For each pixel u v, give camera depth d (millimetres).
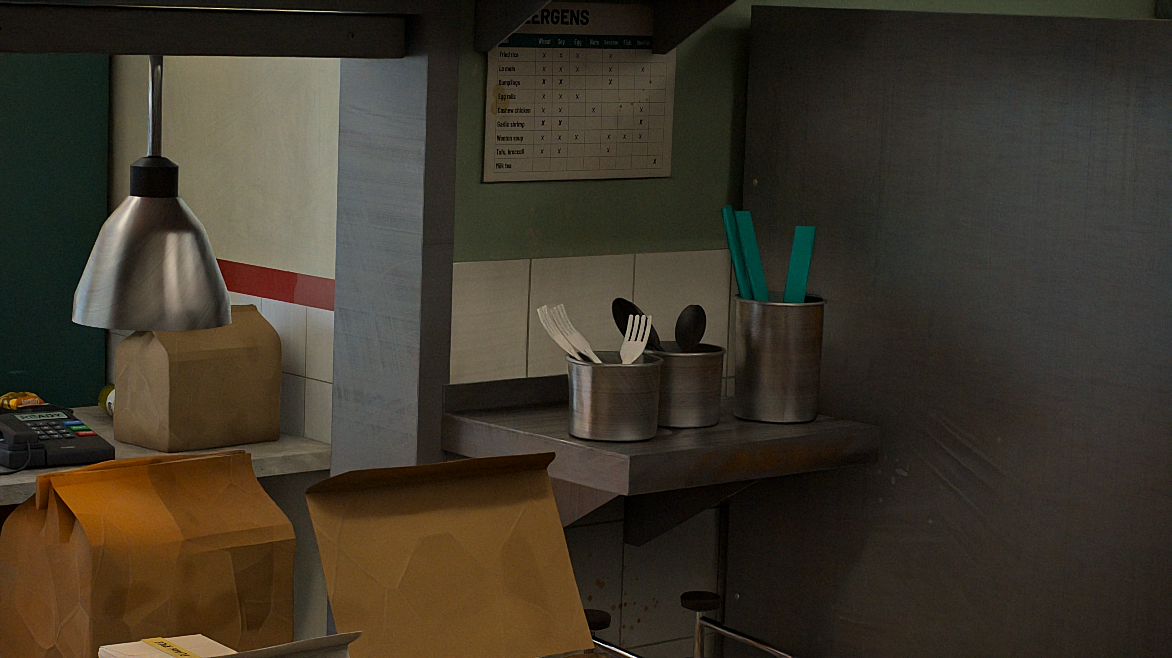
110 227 2593
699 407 2750
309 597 5006
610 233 2928
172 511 2737
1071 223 2661
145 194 2599
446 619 2331
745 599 3048
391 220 2792
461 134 2773
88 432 4724
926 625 2838
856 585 2913
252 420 4922
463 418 2770
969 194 2759
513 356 2857
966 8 3275
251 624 2779
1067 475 2683
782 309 2786
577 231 2896
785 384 2797
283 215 5041
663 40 2914
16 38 2446
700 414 2752
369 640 2277
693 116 2991
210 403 4846
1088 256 2647
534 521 2426
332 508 2303
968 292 2768
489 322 2829
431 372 2782
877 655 2895
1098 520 2657
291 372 5051
